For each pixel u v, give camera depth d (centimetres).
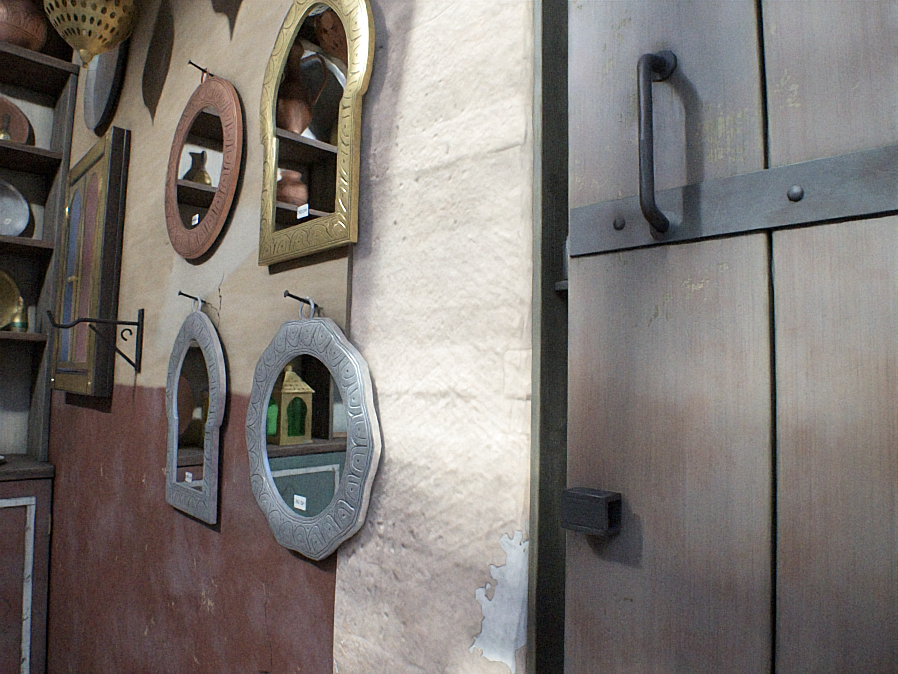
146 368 111.7
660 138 35.1
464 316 52.6
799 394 29.0
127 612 111.6
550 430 47.2
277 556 72.3
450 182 55.3
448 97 56.4
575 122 39.4
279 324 75.7
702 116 33.4
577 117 39.3
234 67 92.4
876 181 27.1
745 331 31.0
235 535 80.7
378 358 61.5
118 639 114.8
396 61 62.8
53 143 190.1
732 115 32.2
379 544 58.3
